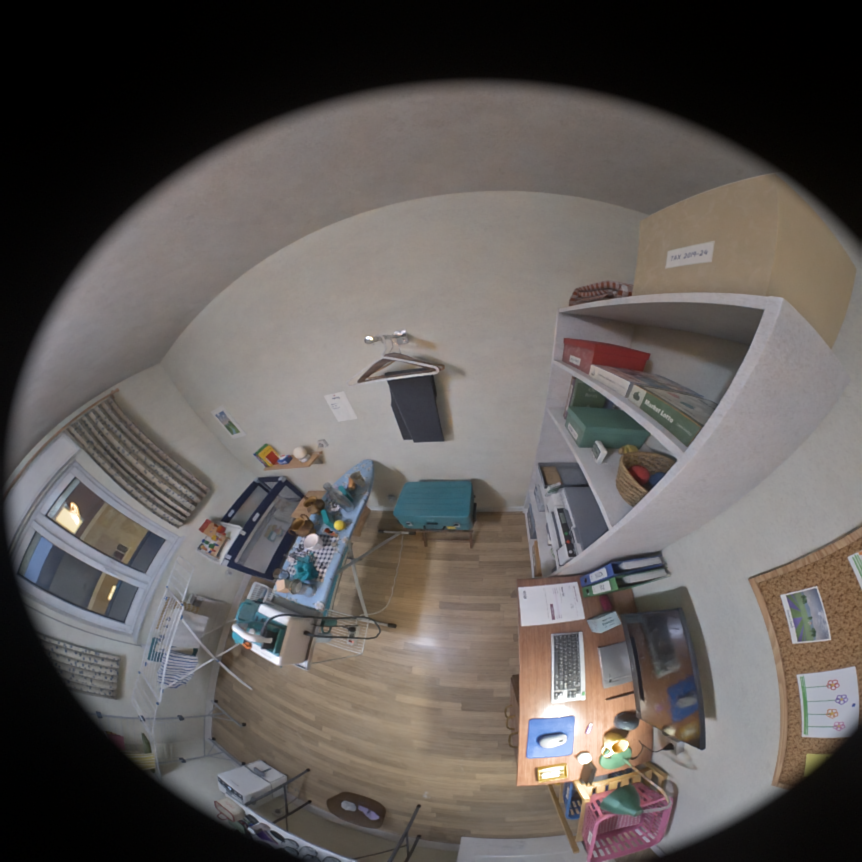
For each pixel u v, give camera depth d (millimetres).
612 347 476
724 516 371
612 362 523
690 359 407
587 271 445
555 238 341
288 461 1289
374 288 529
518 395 1016
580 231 292
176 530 713
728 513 357
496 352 821
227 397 845
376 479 1674
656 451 687
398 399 940
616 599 736
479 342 780
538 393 997
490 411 1111
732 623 240
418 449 1374
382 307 612
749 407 130
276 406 995
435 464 1500
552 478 1302
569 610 735
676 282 139
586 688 454
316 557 828
